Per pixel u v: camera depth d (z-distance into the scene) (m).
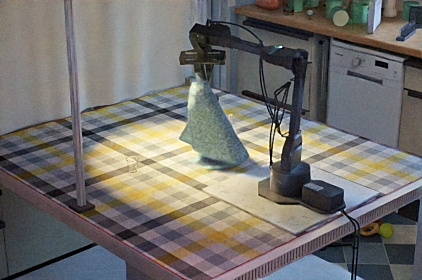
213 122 2.736
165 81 3.572
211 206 2.496
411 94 3.895
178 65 3.594
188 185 2.639
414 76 3.888
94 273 3.246
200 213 2.452
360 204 2.506
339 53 4.179
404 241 3.973
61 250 3.538
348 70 4.163
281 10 4.586
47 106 3.180
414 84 3.899
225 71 4.775
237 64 4.808
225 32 2.509
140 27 3.388
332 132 3.079
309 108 4.474
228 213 2.451
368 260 3.803
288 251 2.244
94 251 3.411
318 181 2.508
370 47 4.074
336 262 3.787
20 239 3.375
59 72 3.166
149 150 2.917
